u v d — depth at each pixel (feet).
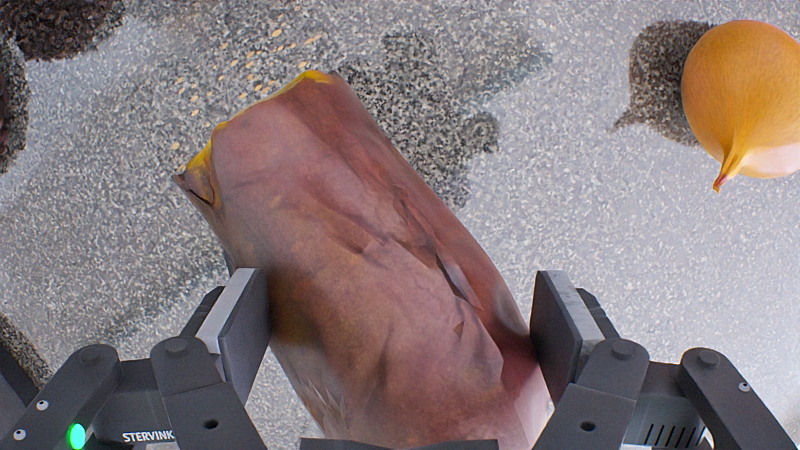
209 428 0.238
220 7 0.725
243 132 0.457
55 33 0.719
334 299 0.422
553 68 0.741
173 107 0.776
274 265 0.452
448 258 0.436
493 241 0.832
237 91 0.767
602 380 0.290
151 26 0.734
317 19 0.730
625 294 0.856
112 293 0.890
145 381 0.310
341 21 0.730
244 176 0.453
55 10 0.687
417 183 0.509
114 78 0.761
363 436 0.401
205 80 0.762
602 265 0.839
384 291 0.412
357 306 0.415
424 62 0.747
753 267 0.833
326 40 0.740
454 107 0.766
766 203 0.791
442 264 0.432
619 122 0.762
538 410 0.417
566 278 0.427
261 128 0.458
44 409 0.245
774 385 0.925
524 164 0.790
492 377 0.391
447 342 0.397
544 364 0.415
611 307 0.864
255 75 0.759
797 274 0.835
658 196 0.797
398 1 0.718
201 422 0.234
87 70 0.756
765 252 0.822
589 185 0.796
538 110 0.763
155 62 0.753
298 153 0.453
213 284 0.873
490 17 0.721
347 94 0.523
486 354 0.402
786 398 0.940
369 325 0.409
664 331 0.879
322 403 0.442
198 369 0.301
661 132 0.763
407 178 0.504
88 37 0.718
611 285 0.851
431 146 0.787
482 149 0.785
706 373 0.284
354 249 0.427
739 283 0.844
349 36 0.737
